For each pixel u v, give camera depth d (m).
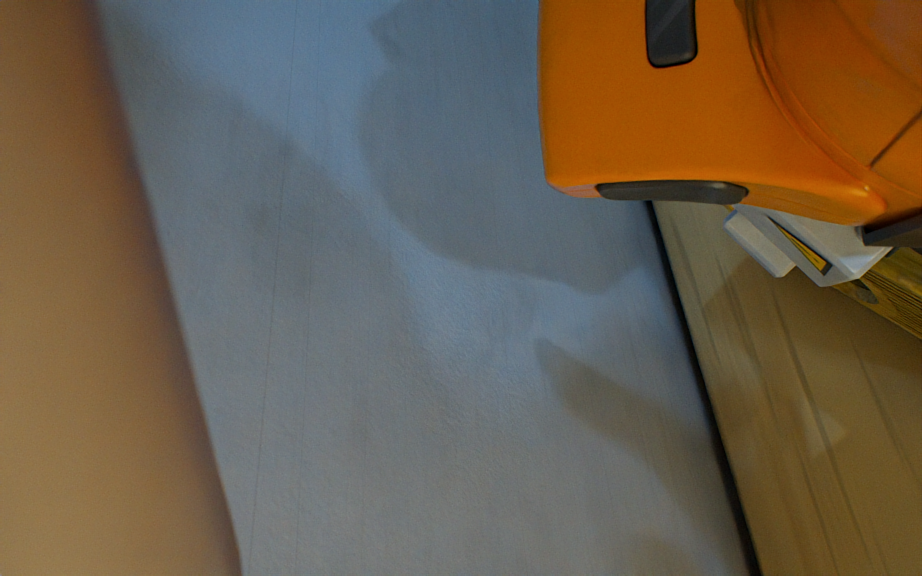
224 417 0.203
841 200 0.140
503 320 0.333
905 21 0.079
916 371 0.360
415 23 0.400
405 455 0.249
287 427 0.217
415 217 0.317
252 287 0.231
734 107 0.146
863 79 0.110
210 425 0.199
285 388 0.223
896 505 0.345
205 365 0.206
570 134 0.165
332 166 0.289
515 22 0.518
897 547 0.338
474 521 0.260
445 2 0.442
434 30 0.414
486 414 0.292
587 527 0.310
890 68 0.098
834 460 0.370
